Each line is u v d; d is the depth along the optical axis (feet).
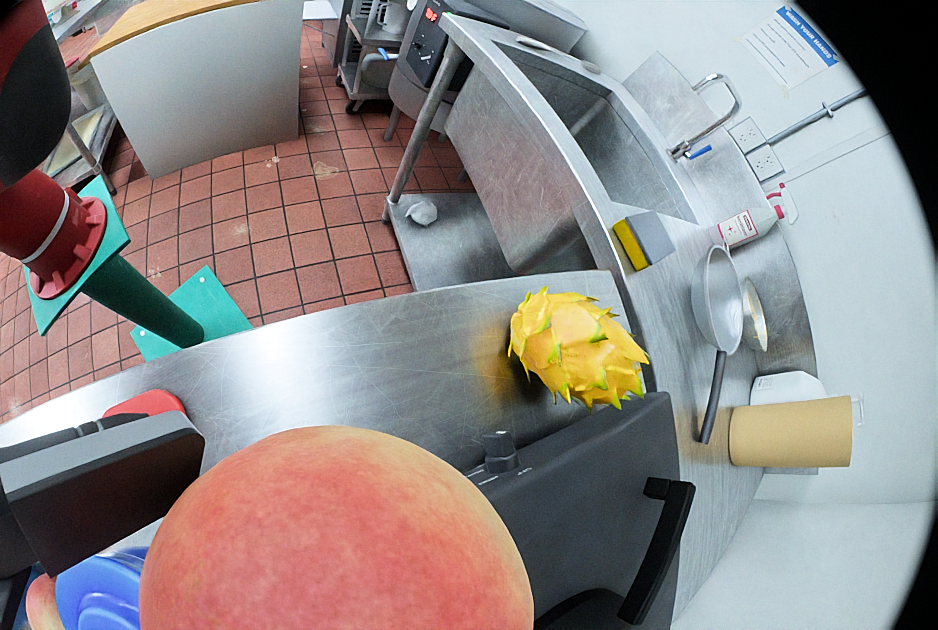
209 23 1.266
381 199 4.029
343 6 2.405
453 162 4.465
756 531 1.371
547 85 1.606
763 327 1.331
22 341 2.299
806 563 0.652
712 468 1.156
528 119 1.137
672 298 1.150
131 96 1.604
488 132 1.617
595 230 1.098
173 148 2.811
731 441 1.233
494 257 3.765
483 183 1.892
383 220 3.903
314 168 3.823
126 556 0.380
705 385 1.179
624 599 0.493
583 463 0.574
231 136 3.167
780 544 1.028
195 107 2.356
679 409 1.068
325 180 3.845
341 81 3.956
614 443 0.606
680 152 1.474
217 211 3.400
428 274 3.487
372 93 3.631
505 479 0.551
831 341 0.826
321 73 4.077
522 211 1.663
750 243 1.375
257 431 0.650
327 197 3.825
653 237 1.008
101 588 0.296
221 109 2.608
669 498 0.538
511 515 0.519
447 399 0.774
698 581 1.095
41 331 0.903
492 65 1.117
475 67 1.385
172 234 3.202
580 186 1.071
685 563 1.041
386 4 2.139
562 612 0.496
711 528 1.142
